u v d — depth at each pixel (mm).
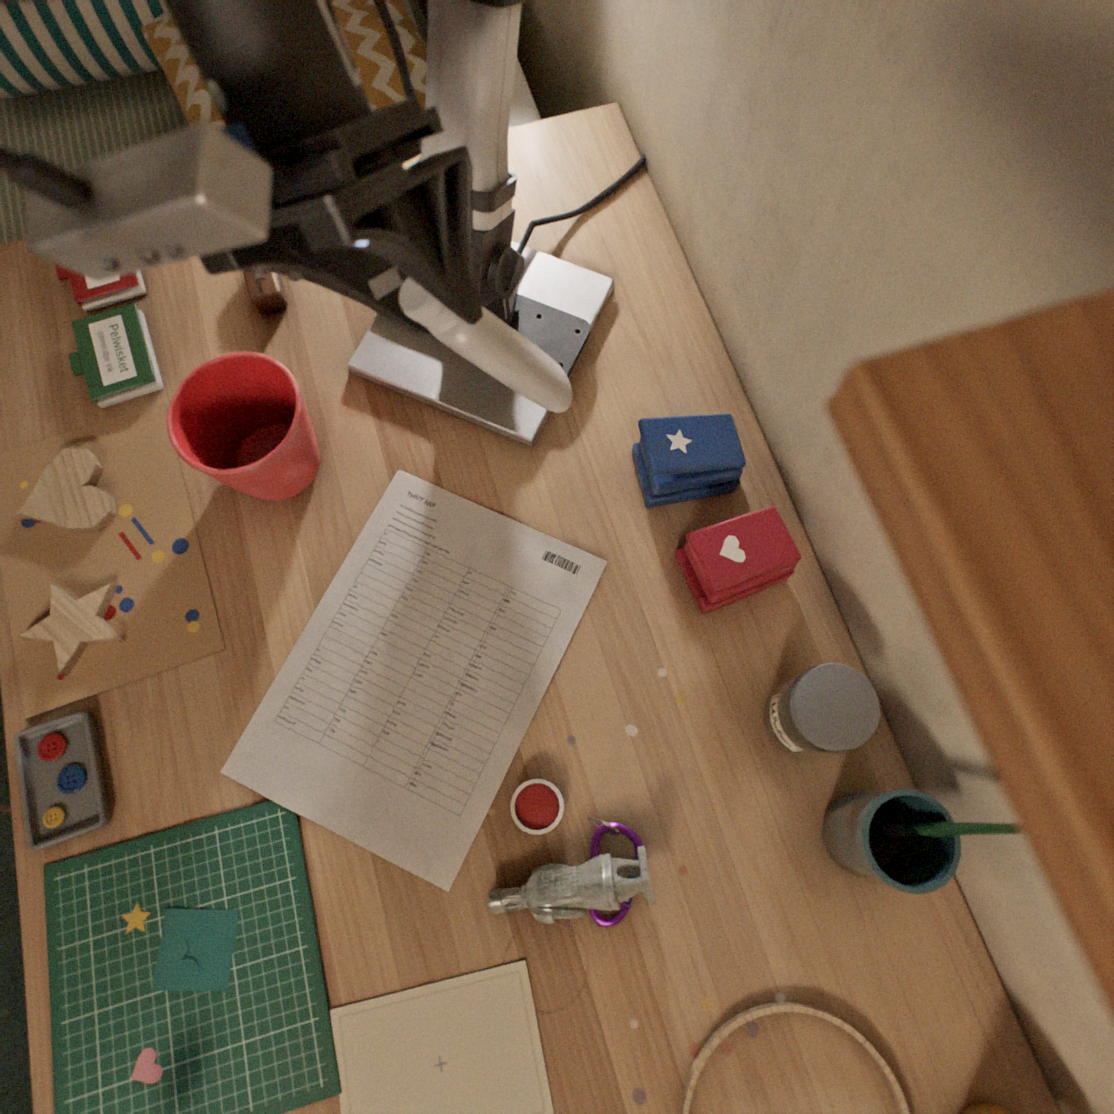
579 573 643
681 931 562
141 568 639
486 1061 533
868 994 551
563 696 613
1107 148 289
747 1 503
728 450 622
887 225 428
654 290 732
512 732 603
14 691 608
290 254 322
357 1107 524
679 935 561
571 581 642
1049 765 135
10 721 601
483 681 615
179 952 549
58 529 648
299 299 723
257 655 620
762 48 502
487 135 503
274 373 605
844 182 456
